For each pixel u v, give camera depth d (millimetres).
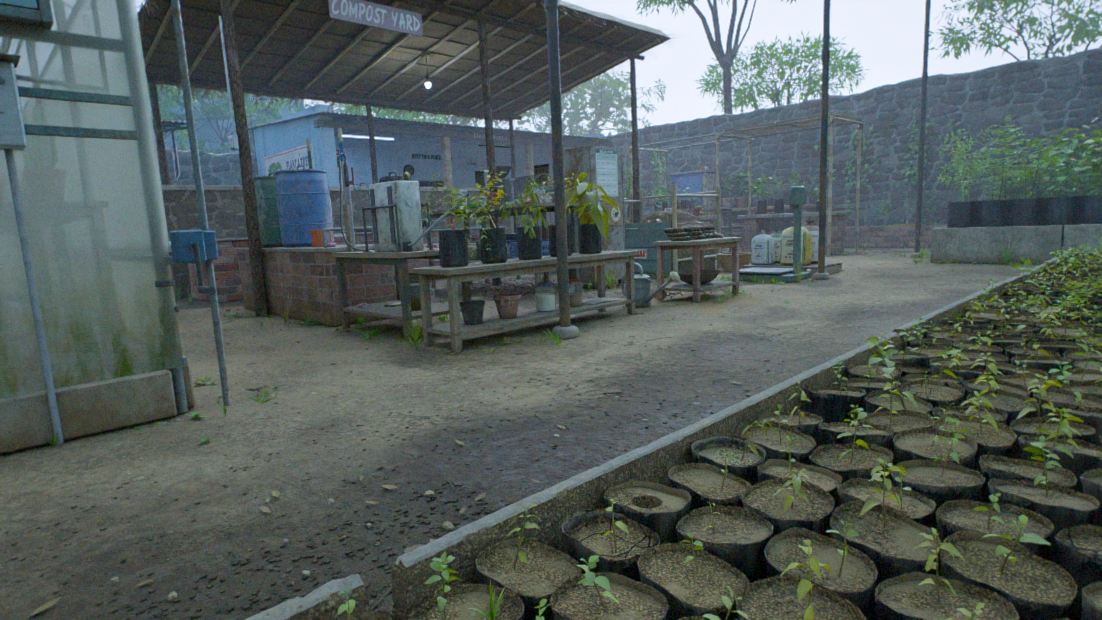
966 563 749
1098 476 967
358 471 1627
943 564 742
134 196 2079
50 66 1903
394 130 10966
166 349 2182
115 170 2036
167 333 2180
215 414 2214
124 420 2085
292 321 4525
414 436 1881
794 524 857
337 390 2479
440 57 7158
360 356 3132
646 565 772
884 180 10384
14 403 1883
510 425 1943
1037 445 903
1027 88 8873
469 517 1347
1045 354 1635
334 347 3415
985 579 720
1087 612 654
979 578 722
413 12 5646
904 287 4880
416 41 6660
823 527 864
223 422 2115
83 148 1972
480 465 1635
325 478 1593
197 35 5815
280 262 4661
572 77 8521
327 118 10130
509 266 3297
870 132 10439
